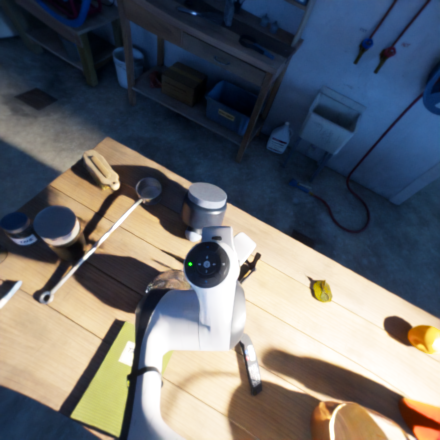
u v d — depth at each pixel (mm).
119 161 1020
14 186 1796
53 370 661
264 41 1738
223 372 734
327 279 950
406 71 1774
